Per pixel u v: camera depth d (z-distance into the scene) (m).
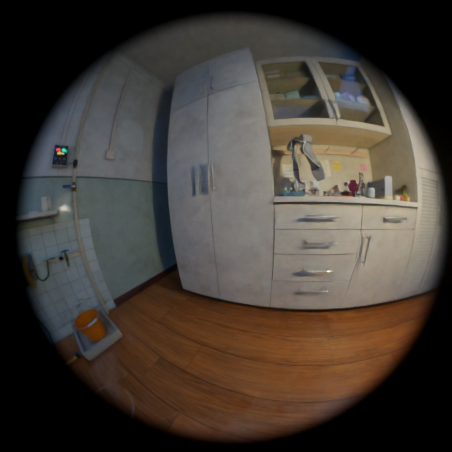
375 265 0.500
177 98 0.751
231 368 0.430
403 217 0.379
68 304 0.380
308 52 0.491
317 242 0.632
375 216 0.472
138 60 0.477
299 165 1.038
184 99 0.732
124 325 0.609
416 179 0.284
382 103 0.316
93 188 0.653
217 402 0.244
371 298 0.520
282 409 0.182
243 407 0.218
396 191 0.494
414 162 0.265
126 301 0.877
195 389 0.300
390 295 0.448
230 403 0.240
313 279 0.669
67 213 0.466
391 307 0.441
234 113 0.644
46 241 0.309
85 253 0.600
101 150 0.647
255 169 0.681
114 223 0.866
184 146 0.808
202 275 0.951
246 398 0.262
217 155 0.739
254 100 0.582
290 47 0.492
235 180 0.732
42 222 0.283
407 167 0.337
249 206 0.733
